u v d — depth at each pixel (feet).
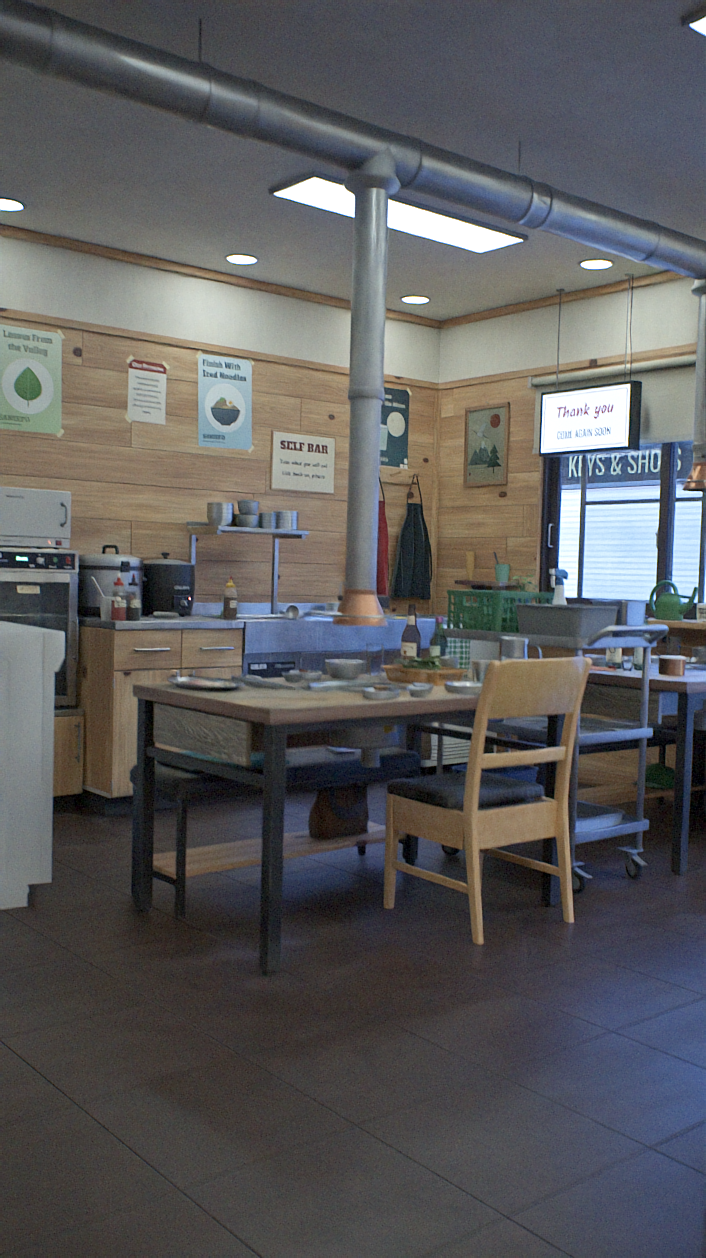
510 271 18.761
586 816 14.234
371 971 10.315
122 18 10.465
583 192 14.831
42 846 12.060
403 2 10.030
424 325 22.320
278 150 13.645
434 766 21.455
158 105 10.179
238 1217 6.340
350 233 16.903
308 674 12.702
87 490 18.133
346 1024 9.090
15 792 11.869
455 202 12.588
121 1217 6.309
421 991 9.854
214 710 10.604
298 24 10.487
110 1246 6.037
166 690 11.273
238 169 14.330
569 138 13.025
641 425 18.952
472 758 11.193
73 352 17.844
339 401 21.198
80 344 17.910
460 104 12.168
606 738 13.145
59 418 17.759
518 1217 6.416
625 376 18.821
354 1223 6.313
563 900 12.006
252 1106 7.657
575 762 12.923
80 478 18.046
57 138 13.455
